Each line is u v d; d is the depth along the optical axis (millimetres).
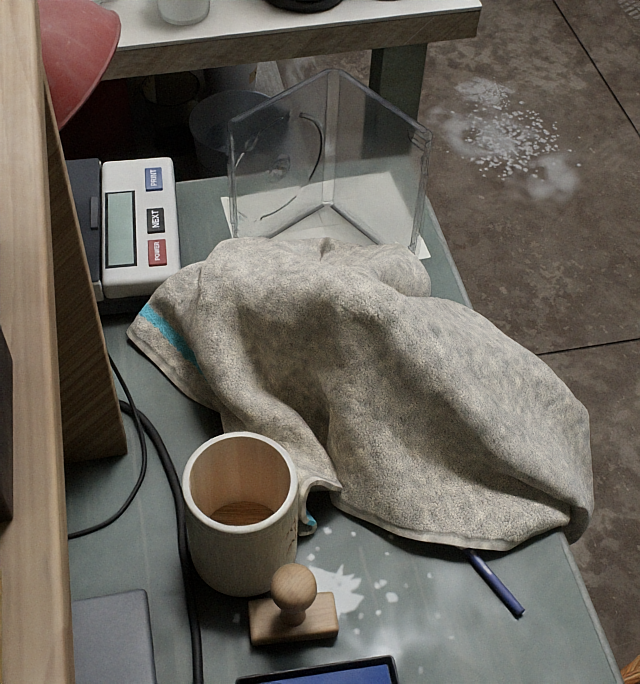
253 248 796
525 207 2042
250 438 693
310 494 776
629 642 1460
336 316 712
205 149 1543
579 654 694
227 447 699
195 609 711
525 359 782
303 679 671
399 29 943
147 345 859
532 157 2139
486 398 728
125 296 868
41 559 291
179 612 716
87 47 693
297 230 960
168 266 864
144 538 753
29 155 404
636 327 1838
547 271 1929
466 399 712
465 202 2052
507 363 763
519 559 740
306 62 2359
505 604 718
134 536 754
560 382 799
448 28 952
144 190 925
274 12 934
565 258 1950
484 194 2067
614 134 2185
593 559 1544
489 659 693
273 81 1848
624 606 1495
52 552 292
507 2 2513
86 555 745
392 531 742
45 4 689
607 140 2173
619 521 1585
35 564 290
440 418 726
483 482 749
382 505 740
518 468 730
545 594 723
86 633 689
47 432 319
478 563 731
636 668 1186
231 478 733
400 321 698
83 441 774
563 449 782
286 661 693
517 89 2289
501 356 763
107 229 892
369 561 740
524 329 1837
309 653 696
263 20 926
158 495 777
